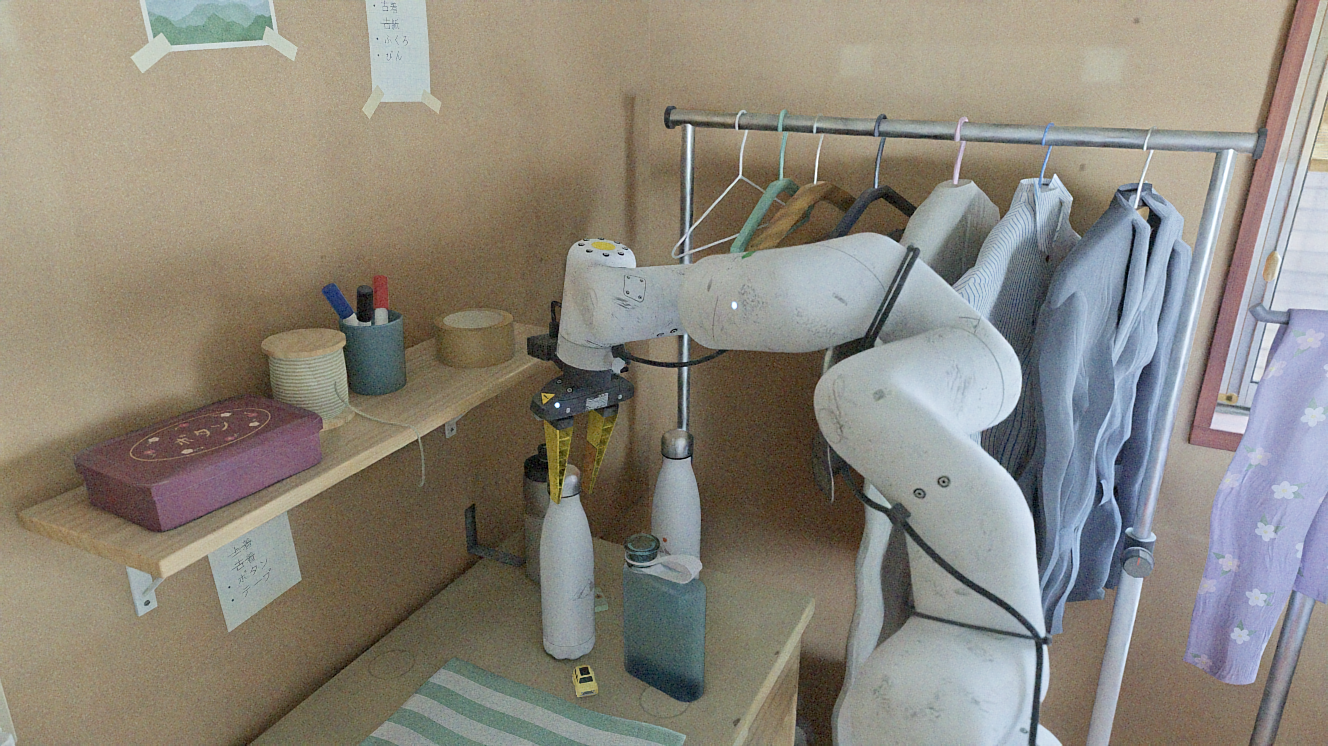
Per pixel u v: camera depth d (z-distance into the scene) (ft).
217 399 3.206
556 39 4.695
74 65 2.615
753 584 4.459
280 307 3.384
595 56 5.058
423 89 3.872
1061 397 3.475
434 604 4.287
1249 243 4.502
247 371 3.299
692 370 6.192
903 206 4.679
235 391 3.267
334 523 3.819
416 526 4.309
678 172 5.776
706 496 6.470
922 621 2.055
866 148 5.214
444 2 3.910
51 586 2.799
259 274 3.278
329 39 3.393
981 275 3.609
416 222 3.967
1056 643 5.656
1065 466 3.550
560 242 5.040
